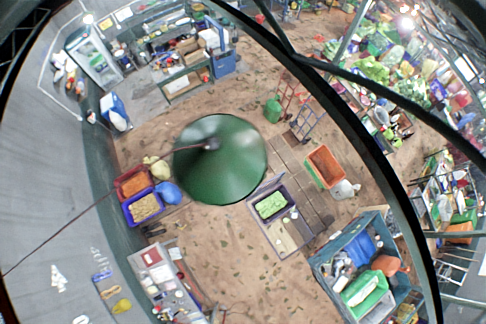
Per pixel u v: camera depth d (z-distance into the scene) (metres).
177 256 2.494
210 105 3.617
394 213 0.300
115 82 3.880
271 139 3.332
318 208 2.873
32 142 1.124
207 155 0.419
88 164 2.166
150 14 3.260
